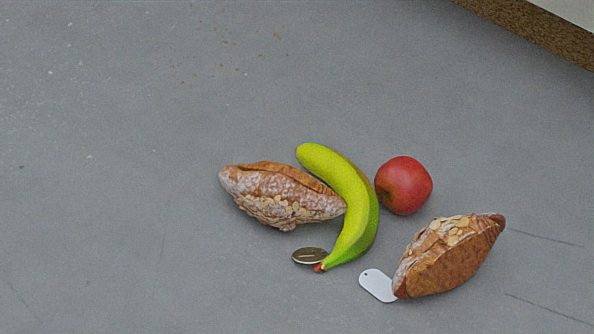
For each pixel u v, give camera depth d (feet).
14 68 6.770
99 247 6.194
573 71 6.860
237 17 7.001
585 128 6.658
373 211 6.194
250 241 6.235
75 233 6.233
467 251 6.006
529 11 6.860
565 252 6.249
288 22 6.992
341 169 6.305
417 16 7.040
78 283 6.085
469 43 6.946
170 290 6.078
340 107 6.689
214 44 6.895
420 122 6.650
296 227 6.285
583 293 6.129
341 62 6.851
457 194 6.415
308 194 6.146
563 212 6.374
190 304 6.040
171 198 6.357
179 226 6.271
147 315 6.003
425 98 6.736
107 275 6.112
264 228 6.277
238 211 6.326
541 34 6.898
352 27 6.985
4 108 6.627
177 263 6.158
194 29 6.947
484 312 6.059
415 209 6.267
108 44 6.875
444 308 6.065
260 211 6.165
